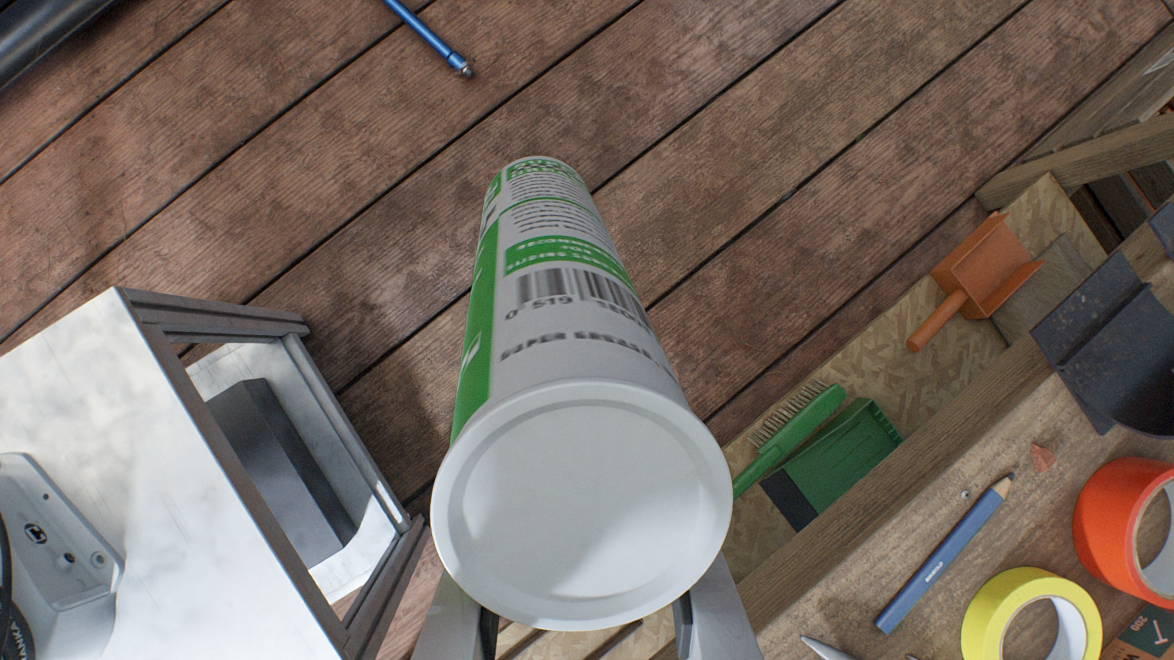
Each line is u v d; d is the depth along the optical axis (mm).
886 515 576
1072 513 579
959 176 1411
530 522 126
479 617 132
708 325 1369
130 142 1284
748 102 1376
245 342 1050
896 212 1400
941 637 569
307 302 1309
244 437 1057
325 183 1313
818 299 1386
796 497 1149
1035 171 1239
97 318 669
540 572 130
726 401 1374
